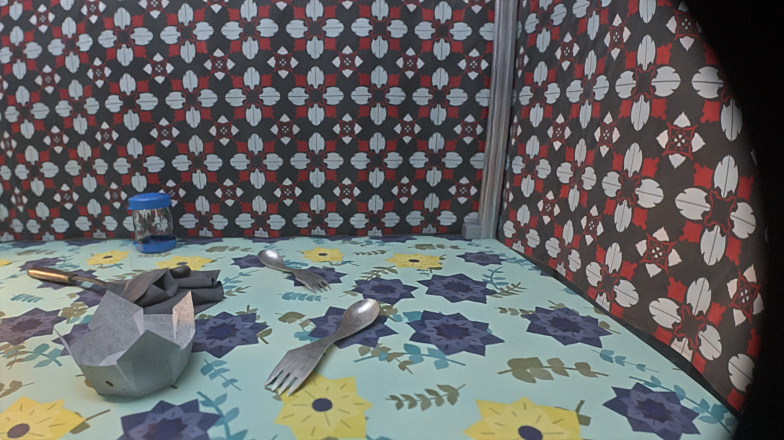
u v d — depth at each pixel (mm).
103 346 354
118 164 715
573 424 266
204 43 648
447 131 719
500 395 302
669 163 342
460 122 707
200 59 658
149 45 653
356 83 676
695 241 324
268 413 287
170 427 271
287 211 750
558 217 564
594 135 463
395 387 315
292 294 496
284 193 738
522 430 264
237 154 722
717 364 285
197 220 770
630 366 329
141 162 710
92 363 336
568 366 335
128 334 370
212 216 757
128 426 270
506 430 265
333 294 495
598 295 459
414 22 655
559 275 991
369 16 641
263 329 409
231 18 643
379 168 731
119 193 734
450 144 725
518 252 954
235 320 429
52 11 626
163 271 482
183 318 362
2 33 623
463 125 707
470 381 321
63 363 344
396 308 455
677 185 337
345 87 681
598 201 459
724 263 288
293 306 462
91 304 469
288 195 742
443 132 720
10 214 759
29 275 553
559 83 533
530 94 599
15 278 555
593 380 313
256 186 739
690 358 327
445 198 761
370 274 563
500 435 260
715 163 294
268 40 648
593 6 439
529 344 374
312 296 490
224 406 294
